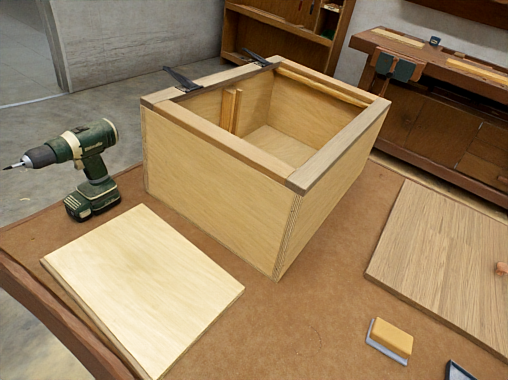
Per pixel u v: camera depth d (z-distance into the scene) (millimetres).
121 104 2613
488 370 714
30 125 2179
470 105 2312
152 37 3020
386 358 682
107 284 674
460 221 1074
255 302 725
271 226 701
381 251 896
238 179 697
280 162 663
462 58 2467
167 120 744
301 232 755
